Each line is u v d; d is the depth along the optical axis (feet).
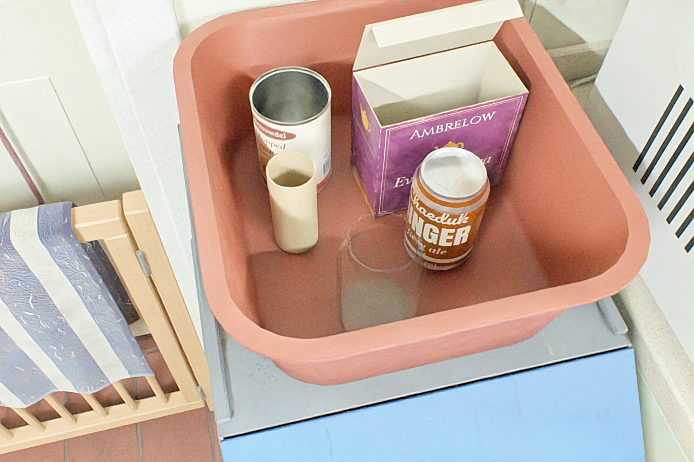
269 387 1.862
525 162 2.108
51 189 3.748
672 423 2.073
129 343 3.817
